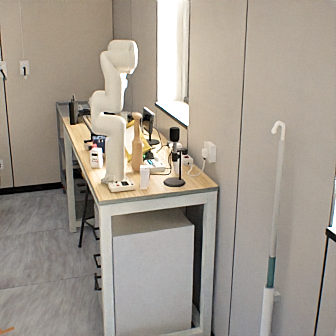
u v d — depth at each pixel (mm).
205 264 2423
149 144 2911
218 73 2226
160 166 2471
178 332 2547
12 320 2781
